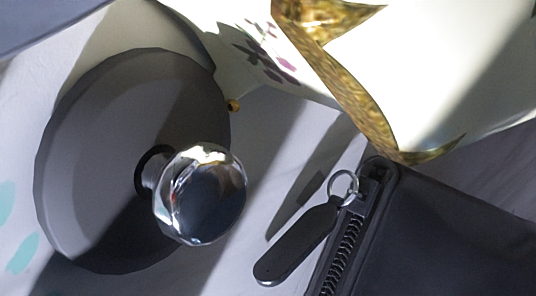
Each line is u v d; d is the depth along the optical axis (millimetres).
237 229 222
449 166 285
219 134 196
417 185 242
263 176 223
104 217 179
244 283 230
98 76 172
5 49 98
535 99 179
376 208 238
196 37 194
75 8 104
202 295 220
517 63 162
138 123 178
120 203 181
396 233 240
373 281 240
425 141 165
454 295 249
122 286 200
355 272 238
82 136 171
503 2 151
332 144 239
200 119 190
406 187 240
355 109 160
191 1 177
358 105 158
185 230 170
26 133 171
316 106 229
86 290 193
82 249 180
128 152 178
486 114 166
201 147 172
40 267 183
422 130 162
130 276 201
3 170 170
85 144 171
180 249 210
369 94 153
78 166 172
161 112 181
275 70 185
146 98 178
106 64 175
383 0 137
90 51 175
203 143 173
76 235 177
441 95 156
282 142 224
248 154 217
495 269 254
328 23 138
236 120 210
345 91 155
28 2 101
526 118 187
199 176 168
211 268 220
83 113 171
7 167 170
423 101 156
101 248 182
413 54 147
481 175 301
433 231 244
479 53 154
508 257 256
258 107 214
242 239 225
